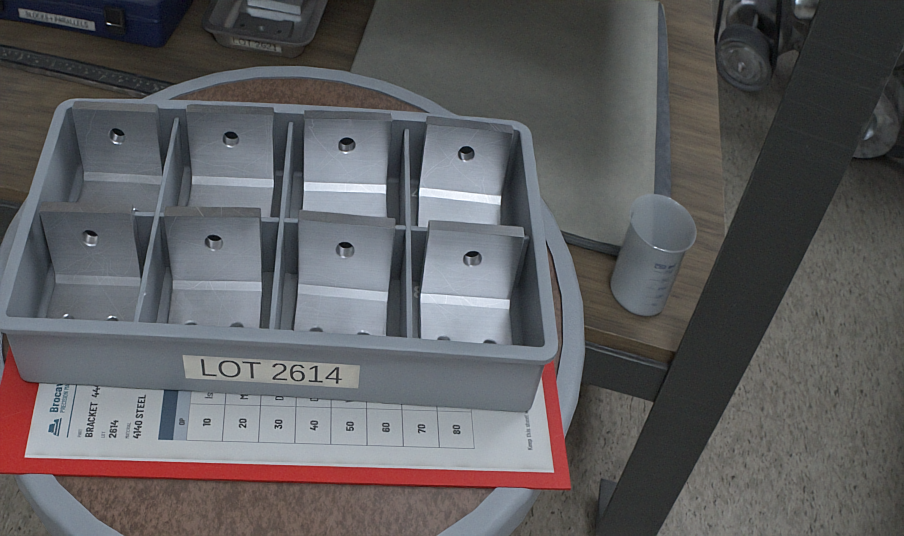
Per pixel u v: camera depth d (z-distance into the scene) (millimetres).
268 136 511
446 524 443
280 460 457
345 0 1200
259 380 464
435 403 470
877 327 1400
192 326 438
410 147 532
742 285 810
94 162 531
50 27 1165
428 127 502
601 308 939
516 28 1159
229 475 452
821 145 680
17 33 1160
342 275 487
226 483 452
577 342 498
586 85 1104
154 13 1098
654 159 1036
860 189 1567
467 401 467
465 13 1170
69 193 537
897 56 603
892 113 1450
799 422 1300
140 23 1113
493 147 507
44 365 463
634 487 1073
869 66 618
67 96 1092
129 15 1110
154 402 472
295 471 454
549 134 1053
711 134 1089
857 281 1449
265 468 454
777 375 1342
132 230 470
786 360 1357
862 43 607
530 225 480
